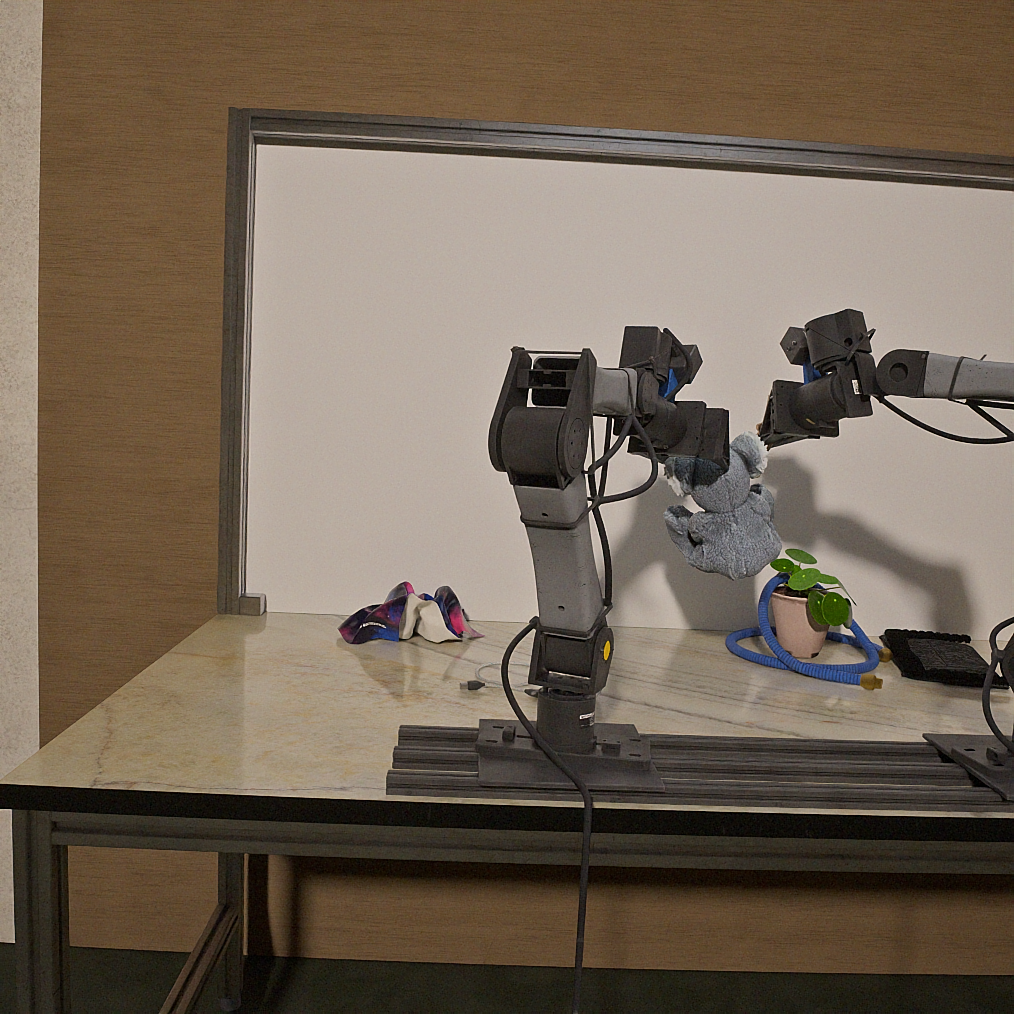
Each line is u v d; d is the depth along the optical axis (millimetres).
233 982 1753
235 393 1654
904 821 939
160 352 1813
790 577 1560
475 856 940
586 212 1679
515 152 1665
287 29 1757
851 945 1967
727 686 1386
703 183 1680
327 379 1695
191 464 1836
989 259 1708
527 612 1749
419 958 1949
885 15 1777
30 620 1860
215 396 1823
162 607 1863
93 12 1746
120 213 1784
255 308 1679
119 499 1839
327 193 1662
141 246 1792
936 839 943
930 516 1753
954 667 1489
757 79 1785
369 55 1765
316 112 1609
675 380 1214
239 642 1503
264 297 1677
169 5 1748
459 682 1342
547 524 903
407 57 1767
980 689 1428
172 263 1796
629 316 1700
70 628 1863
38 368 1810
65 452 1828
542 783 921
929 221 1698
